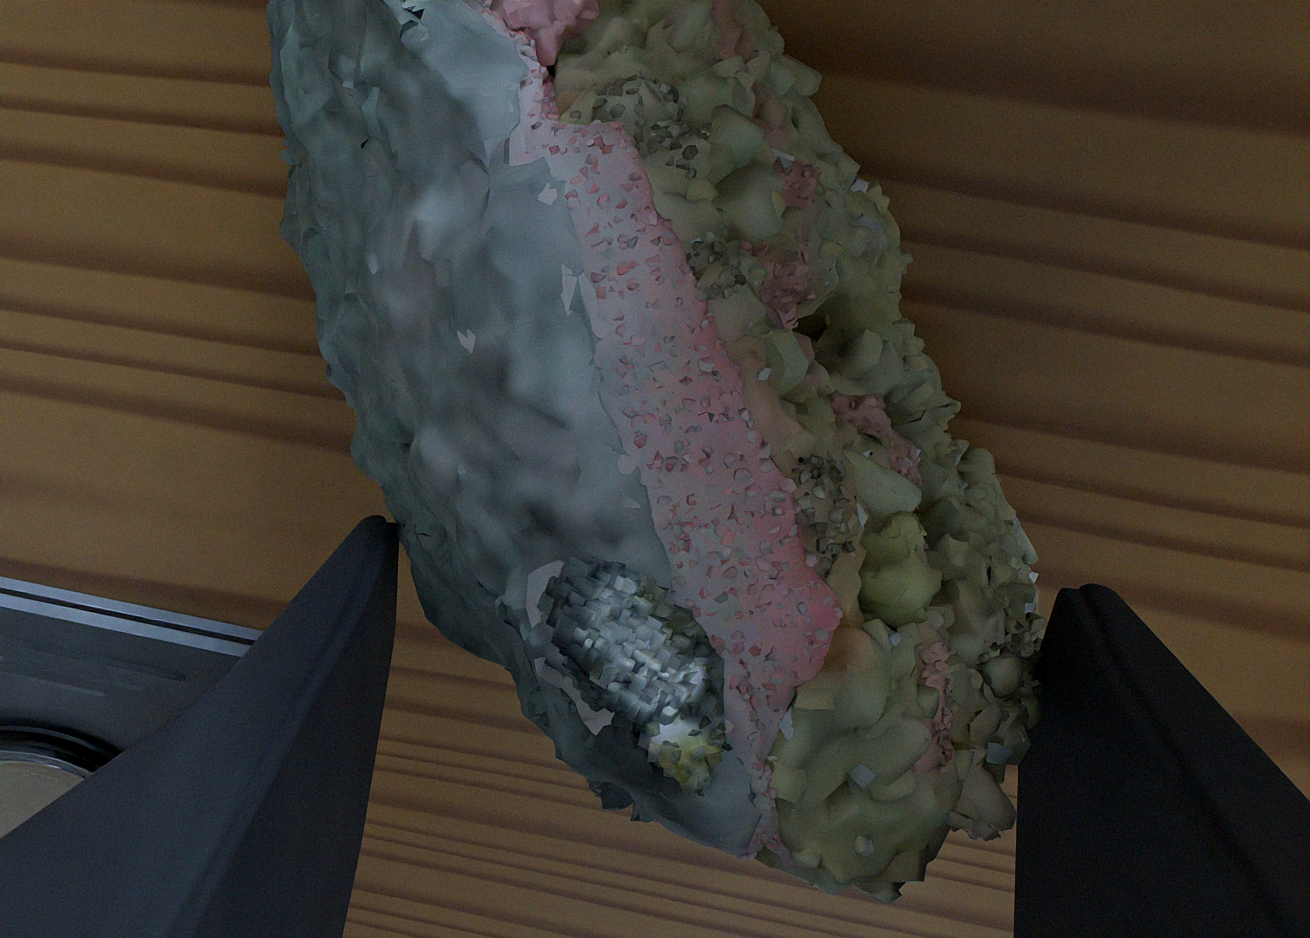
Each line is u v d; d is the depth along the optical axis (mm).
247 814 78
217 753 82
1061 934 85
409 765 176
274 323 131
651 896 183
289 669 90
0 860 75
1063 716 89
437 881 193
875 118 104
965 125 103
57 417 147
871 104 103
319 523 149
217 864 74
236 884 76
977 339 115
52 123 122
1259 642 130
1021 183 105
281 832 84
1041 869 89
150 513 154
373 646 103
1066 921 85
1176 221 104
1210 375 112
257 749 82
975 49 99
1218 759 74
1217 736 76
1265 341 109
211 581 160
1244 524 121
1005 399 118
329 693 90
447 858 189
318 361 133
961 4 97
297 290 128
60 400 145
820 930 179
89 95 119
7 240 132
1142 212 104
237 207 123
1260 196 101
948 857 163
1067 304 111
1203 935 69
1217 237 104
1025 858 93
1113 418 117
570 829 177
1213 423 115
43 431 149
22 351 142
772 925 181
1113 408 116
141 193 125
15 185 127
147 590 164
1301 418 113
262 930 83
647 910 186
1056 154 103
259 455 144
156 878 73
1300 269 104
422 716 168
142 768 82
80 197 126
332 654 92
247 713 86
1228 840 69
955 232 109
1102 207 104
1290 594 125
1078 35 96
